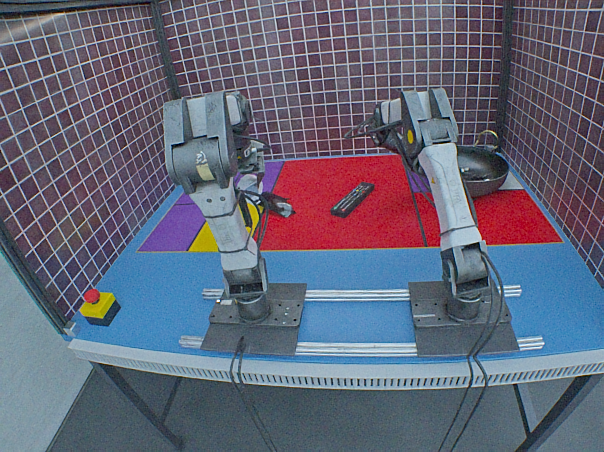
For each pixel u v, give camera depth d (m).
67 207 0.812
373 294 0.738
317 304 0.763
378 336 0.669
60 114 0.773
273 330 0.683
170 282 0.887
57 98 0.757
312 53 1.208
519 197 1.006
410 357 0.617
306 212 1.087
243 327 0.699
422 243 0.888
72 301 0.813
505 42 1.046
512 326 0.629
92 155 0.905
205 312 0.782
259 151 0.832
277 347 0.647
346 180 1.233
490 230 0.891
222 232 0.559
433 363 0.601
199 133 0.503
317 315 0.736
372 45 1.162
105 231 0.962
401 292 0.736
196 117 0.494
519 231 0.869
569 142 0.777
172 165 0.457
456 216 0.593
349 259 0.876
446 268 0.604
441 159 0.615
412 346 0.616
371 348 0.624
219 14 1.156
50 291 0.740
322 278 0.831
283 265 0.890
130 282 0.905
